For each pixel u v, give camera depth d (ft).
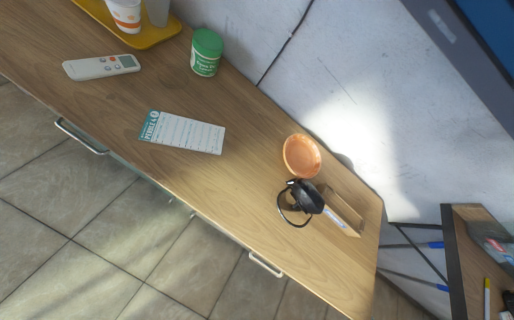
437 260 2.906
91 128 1.173
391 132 1.659
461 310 1.387
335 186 2.065
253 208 1.505
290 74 1.745
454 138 1.424
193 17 1.825
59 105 1.136
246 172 1.591
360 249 1.908
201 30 1.488
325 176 2.045
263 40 1.627
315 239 1.687
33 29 1.213
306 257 1.578
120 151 1.204
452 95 1.229
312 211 1.472
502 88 0.769
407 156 1.761
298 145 1.975
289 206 1.679
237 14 1.571
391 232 2.986
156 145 1.322
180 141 1.391
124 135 1.247
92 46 1.352
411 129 1.544
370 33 1.206
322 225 1.782
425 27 0.751
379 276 5.019
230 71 1.921
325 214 1.845
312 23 1.333
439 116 1.363
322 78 1.610
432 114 1.377
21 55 1.134
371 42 1.239
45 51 1.201
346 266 1.746
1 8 1.170
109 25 1.461
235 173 1.539
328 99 1.737
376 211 2.257
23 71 1.111
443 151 1.545
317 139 2.230
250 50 1.773
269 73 1.861
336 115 1.826
